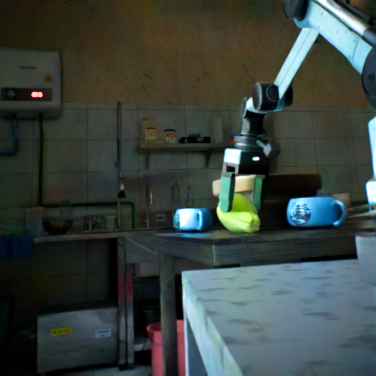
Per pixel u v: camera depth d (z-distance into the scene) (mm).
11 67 3240
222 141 3793
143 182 3672
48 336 2712
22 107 3217
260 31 4299
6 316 2766
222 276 583
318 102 4298
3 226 3158
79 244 3435
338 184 4154
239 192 1102
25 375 2726
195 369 608
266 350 249
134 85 3840
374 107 505
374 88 489
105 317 2820
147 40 3964
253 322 317
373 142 490
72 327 2757
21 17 3708
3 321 2750
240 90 4102
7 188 3386
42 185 3419
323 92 4338
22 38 3672
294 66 823
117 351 2795
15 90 3208
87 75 3749
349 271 558
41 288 3297
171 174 3750
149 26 4000
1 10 3676
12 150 3455
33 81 3260
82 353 2741
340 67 4457
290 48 4348
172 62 3982
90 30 3843
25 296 3258
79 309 2827
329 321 307
